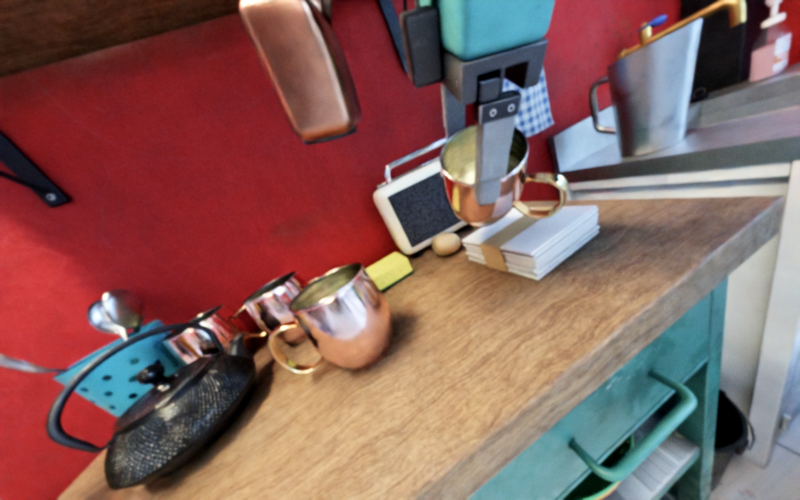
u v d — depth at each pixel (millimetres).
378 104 454
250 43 372
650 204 269
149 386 308
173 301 413
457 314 241
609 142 656
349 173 464
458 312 243
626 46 626
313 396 223
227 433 229
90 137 336
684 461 357
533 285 230
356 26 414
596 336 156
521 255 236
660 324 171
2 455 381
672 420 197
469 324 220
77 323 376
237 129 390
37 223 337
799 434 570
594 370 154
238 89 379
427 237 426
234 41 365
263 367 318
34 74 307
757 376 465
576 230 242
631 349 165
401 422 162
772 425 485
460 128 235
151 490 205
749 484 539
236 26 362
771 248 375
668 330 231
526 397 141
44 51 291
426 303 285
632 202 289
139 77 340
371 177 479
